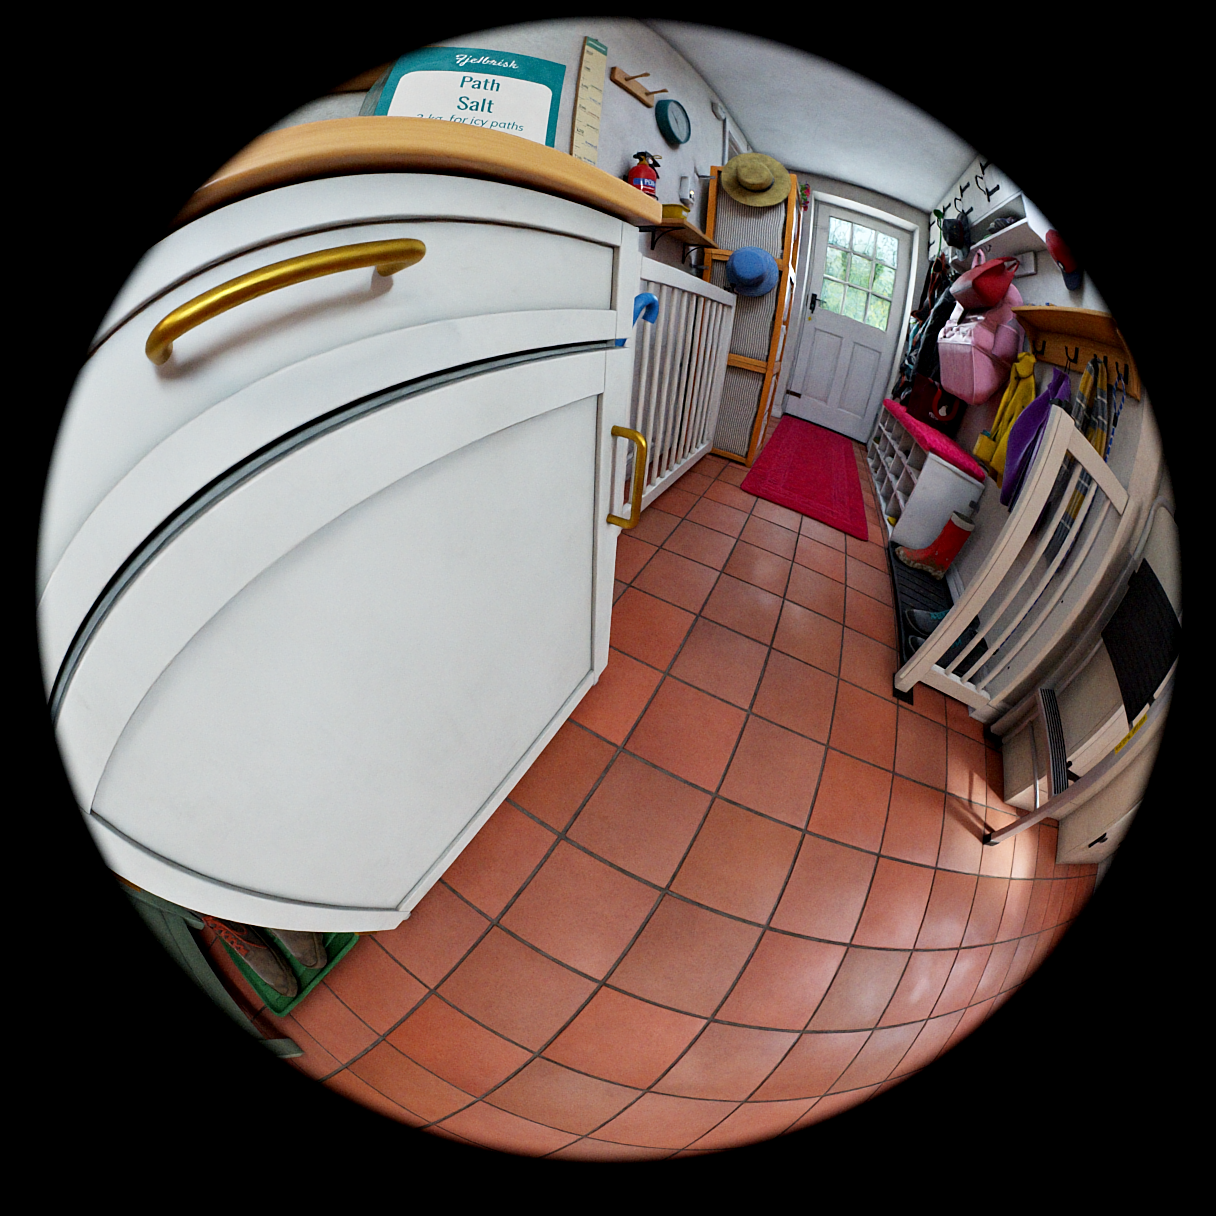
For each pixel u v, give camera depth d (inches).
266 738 5.16
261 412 3.31
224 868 3.16
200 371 1.97
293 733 5.92
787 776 23.07
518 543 11.94
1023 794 13.80
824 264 62.06
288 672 5.61
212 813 3.34
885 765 22.67
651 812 21.48
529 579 13.44
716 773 23.57
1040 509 11.68
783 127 19.31
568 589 16.72
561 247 6.99
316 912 6.16
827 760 23.74
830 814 20.36
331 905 7.23
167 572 2.46
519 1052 7.30
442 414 6.80
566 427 11.51
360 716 7.97
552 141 5.58
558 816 21.00
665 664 30.69
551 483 12.19
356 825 8.48
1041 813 8.34
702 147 24.57
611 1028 9.58
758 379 52.25
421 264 4.45
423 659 9.74
